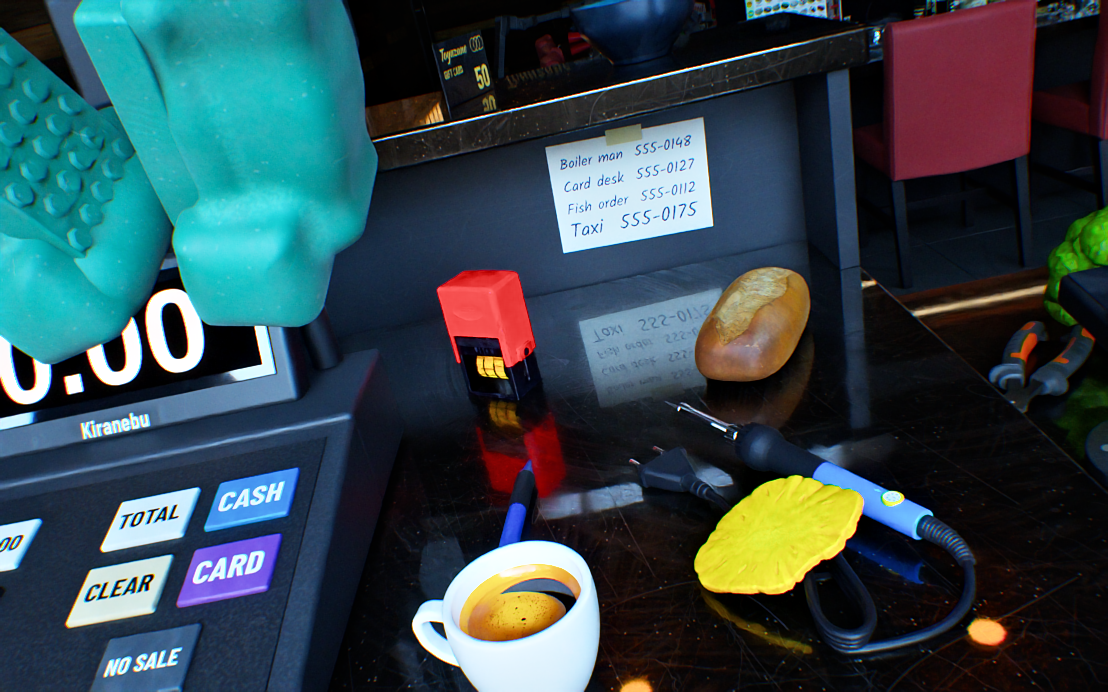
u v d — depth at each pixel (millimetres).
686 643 393
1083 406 729
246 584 427
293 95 87
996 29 2450
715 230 836
